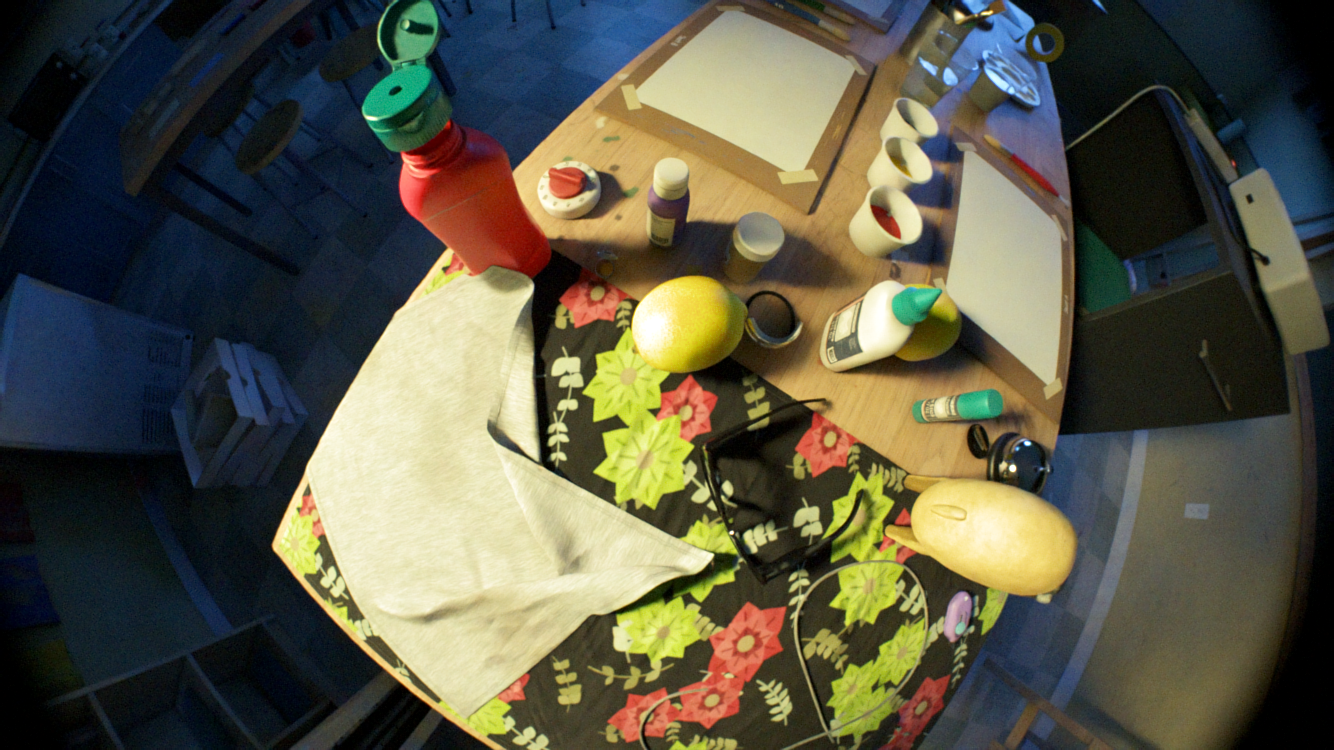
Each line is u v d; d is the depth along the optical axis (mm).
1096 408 514
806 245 351
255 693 598
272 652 674
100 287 898
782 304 334
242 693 558
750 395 312
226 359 769
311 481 277
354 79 1417
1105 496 939
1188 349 261
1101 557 864
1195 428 668
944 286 338
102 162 685
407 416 298
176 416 700
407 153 172
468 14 1537
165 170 492
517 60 1403
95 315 537
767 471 296
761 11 455
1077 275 549
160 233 1194
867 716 230
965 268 346
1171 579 515
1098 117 1342
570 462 295
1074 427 610
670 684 246
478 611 252
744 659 253
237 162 732
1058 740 534
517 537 276
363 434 292
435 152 165
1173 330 273
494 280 302
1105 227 605
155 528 728
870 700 235
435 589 260
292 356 1040
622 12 1514
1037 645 790
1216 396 236
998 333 327
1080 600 821
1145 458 891
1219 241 172
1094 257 546
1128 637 562
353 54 838
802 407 310
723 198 361
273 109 788
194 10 869
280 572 838
